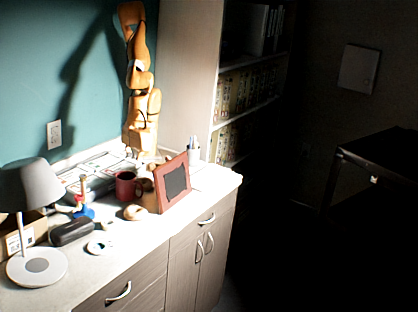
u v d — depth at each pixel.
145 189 1.770
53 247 1.367
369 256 2.695
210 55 1.956
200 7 1.905
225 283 2.629
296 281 2.707
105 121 1.958
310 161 3.316
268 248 3.012
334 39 2.926
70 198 1.612
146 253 1.441
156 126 2.029
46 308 1.120
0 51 1.375
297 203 3.482
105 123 1.962
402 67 2.734
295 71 3.157
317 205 3.397
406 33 2.652
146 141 1.571
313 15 2.952
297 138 3.317
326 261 2.930
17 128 1.539
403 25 2.647
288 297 2.561
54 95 1.647
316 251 2.272
